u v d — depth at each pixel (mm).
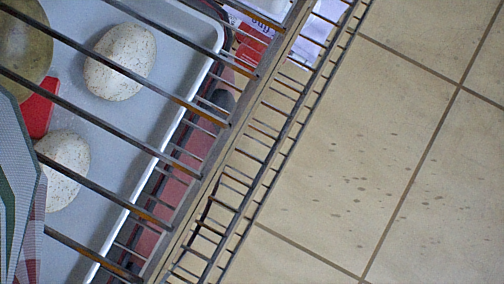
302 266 1290
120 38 761
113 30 771
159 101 783
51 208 738
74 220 756
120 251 1127
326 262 1293
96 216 758
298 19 383
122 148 772
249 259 1289
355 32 1216
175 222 360
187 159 914
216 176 392
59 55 788
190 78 786
